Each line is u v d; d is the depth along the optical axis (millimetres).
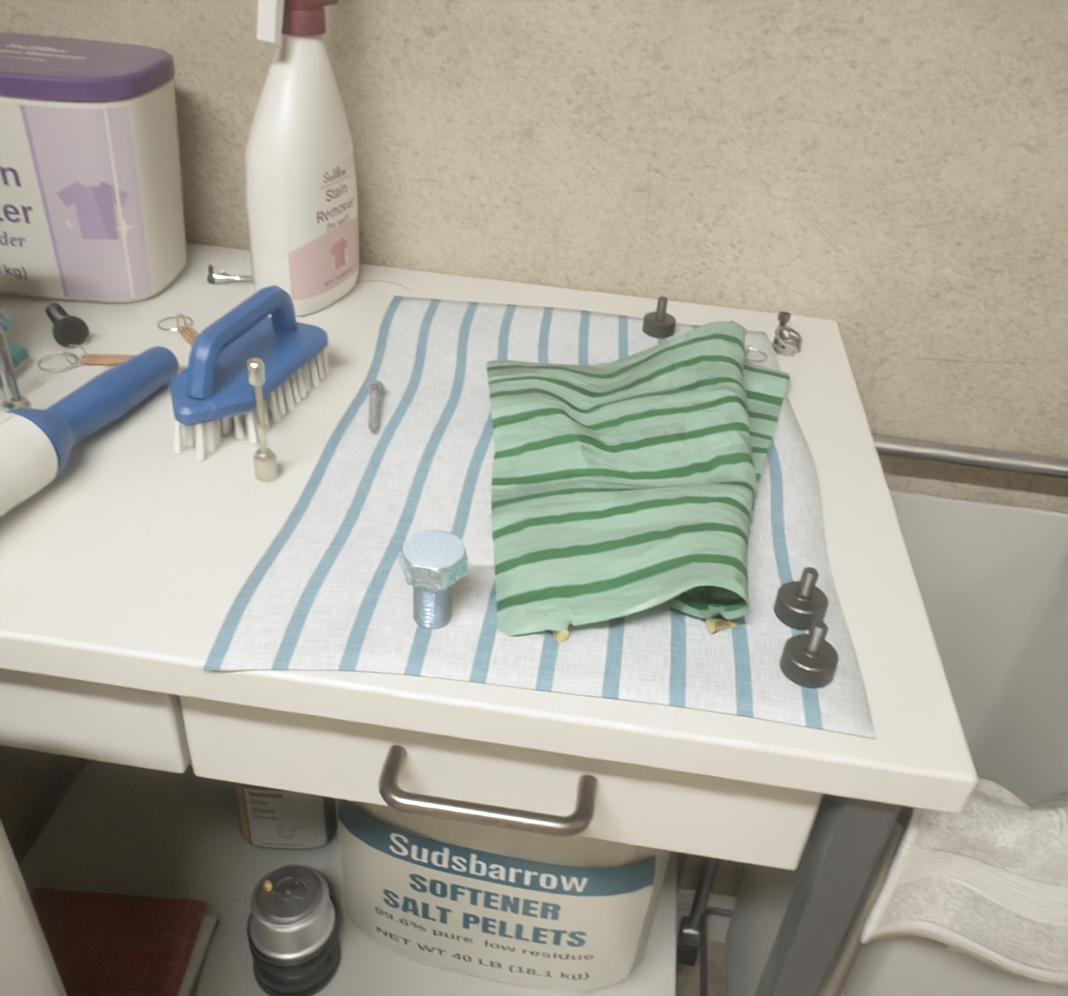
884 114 726
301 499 542
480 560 509
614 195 786
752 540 541
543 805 513
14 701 522
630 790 497
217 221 843
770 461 612
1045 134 719
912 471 890
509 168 785
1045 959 513
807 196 766
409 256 838
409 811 474
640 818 509
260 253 711
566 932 909
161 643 445
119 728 523
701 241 797
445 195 804
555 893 875
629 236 803
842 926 510
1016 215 754
